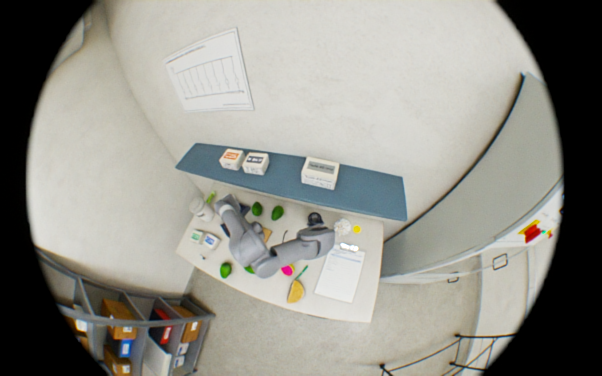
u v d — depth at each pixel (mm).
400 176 563
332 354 891
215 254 826
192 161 697
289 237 884
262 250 306
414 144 431
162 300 811
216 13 245
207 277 1446
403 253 767
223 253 831
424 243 590
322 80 381
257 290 701
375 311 1131
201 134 724
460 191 410
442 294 1019
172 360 429
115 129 513
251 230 323
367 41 255
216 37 313
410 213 742
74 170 257
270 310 1246
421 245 611
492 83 134
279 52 340
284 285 717
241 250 291
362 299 630
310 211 978
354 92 380
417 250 632
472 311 643
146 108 650
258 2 221
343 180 570
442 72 222
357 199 517
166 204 1055
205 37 314
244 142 687
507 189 164
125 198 665
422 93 297
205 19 259
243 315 1201
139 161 755
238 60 376
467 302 779
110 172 532
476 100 208
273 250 379
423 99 308
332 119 475
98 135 398
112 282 440
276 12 244
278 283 724
